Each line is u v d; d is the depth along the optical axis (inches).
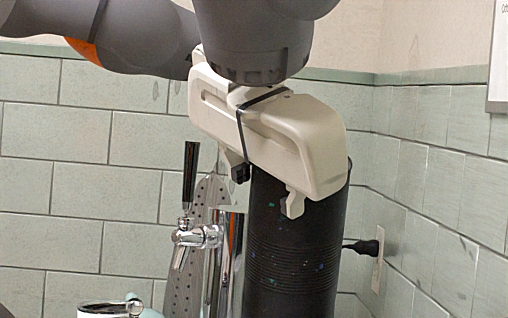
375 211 76.62
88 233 80.39
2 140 79.56
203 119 42.83
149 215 80.64
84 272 80.55
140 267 80.80
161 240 80.80
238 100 40.16
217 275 54.57
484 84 52.54
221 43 37.37
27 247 80.13
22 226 80.02
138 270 80.80
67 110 79.77
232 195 80.97
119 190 80.38
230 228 54.28
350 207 81.63
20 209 79.94
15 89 79.42
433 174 60.66
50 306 80.50
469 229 52.46
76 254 80.42
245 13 36.09
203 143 80.60
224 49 37.44
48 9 54.94
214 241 54.01
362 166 81.51
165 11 57.25
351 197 81.59
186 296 62.39
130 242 80.65
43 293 80.44
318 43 80.94
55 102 79.69
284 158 39.26
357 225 81.74
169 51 57.99
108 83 79.86
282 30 36.85
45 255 80.26
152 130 80.28
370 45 81.21
